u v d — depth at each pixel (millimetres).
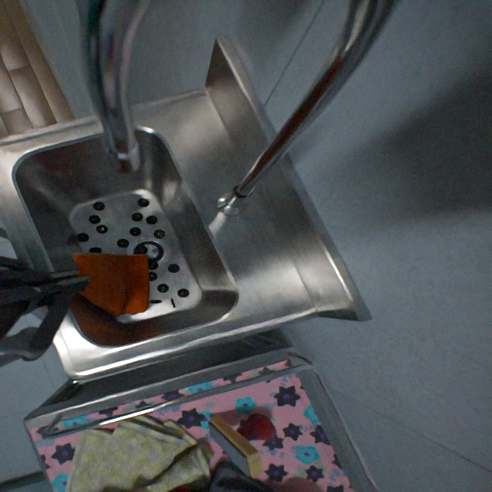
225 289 255
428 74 99
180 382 224
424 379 161
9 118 1137
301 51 145
